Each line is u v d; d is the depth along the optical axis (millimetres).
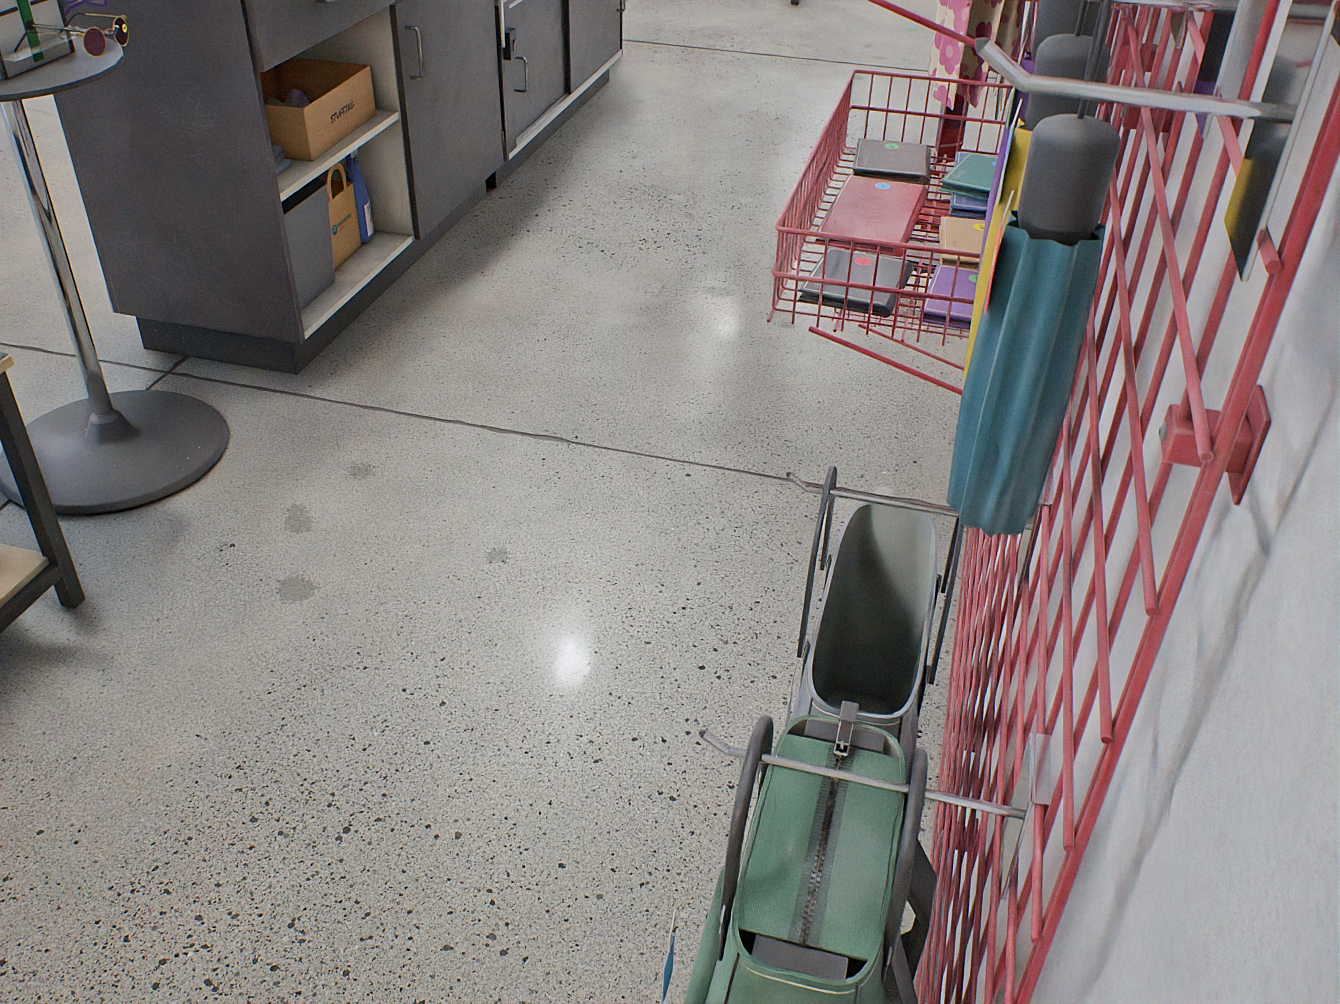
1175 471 658
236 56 2333
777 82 4705
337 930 1606
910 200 1365
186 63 2370
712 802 1798
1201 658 535
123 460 2423
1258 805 424
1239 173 442
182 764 1830
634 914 1638
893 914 727
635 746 1885
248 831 1733
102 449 2440
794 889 758
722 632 2105
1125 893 598
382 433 2593
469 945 1593
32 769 1815
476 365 2842
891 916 728
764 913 743
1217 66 520
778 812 807
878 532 1187
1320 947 348
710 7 5621
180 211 2579
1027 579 973
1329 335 438
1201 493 449
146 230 2632
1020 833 703
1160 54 782
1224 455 436
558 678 2002
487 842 1728
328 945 1587
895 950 775
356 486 2431
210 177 2509
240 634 2068
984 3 1599
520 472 2487
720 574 2235
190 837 1721
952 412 2727
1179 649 578
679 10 5561
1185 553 464
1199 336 658
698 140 4143
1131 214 771
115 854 1694
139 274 2709
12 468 1936
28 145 2108
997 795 888
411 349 2896
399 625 2097
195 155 2488
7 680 1964
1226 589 514
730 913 764
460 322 3015
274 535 2294
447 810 1773
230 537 2285
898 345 2979
